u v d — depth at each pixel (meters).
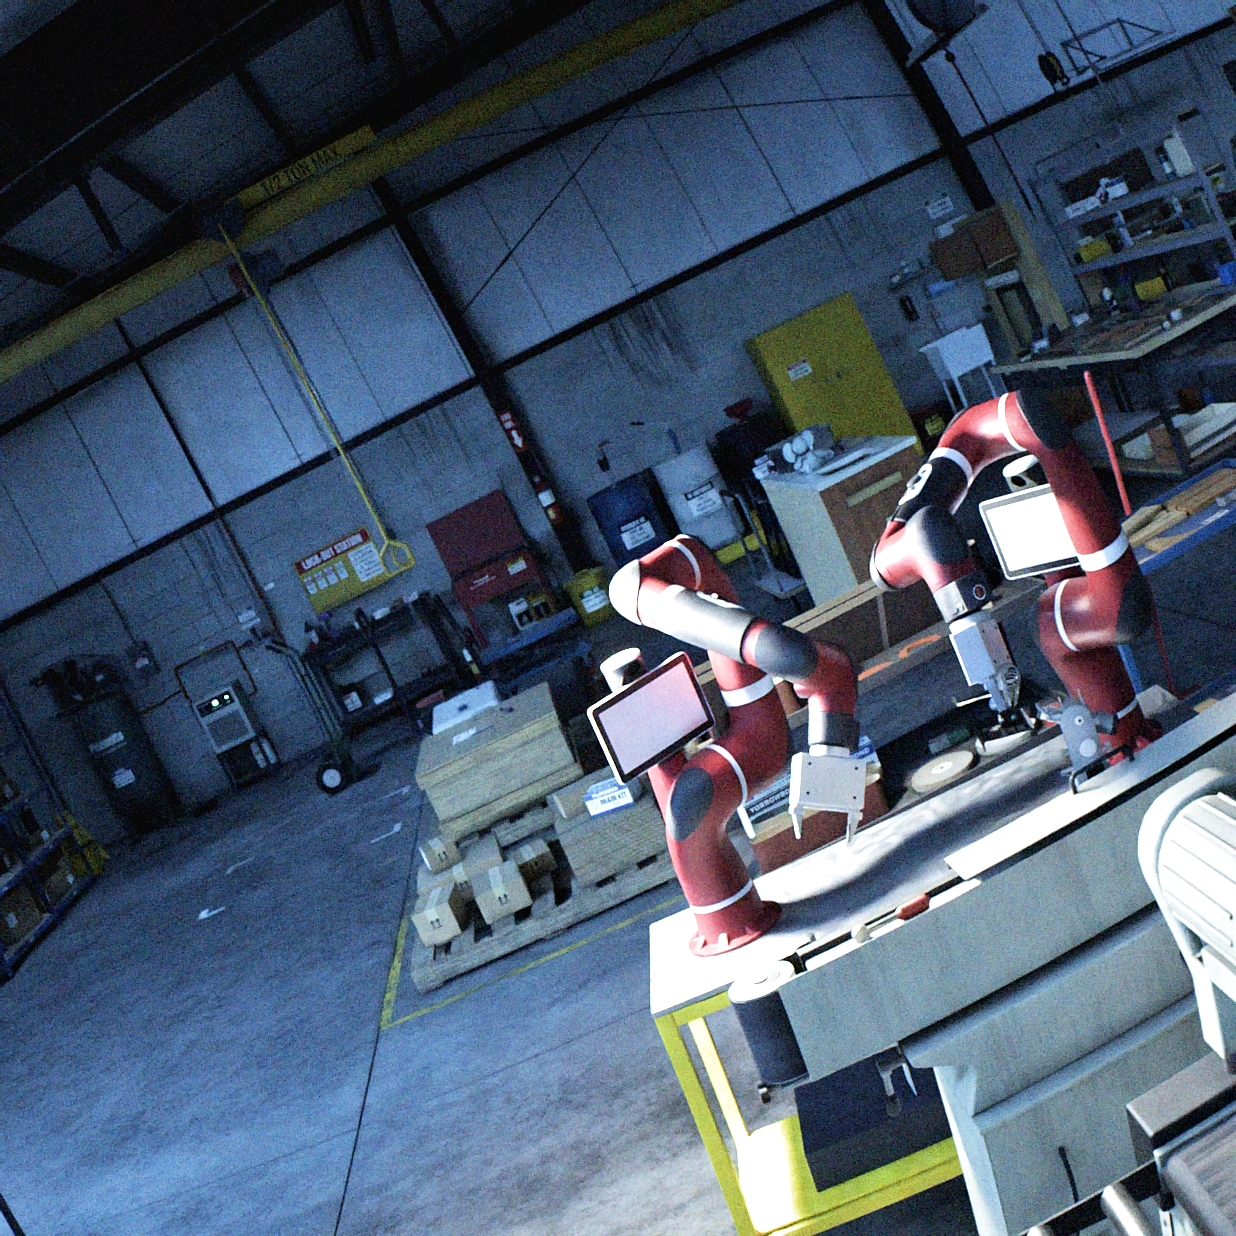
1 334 14.150
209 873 10.745
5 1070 8.047
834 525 6.406
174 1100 6.131
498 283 13.052
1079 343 6.630
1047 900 1.859
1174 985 1.781
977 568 3.573
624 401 12.796
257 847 10.783
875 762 3.818
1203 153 10.527
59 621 14.595
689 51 12.133
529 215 12.843
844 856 2.738
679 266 12.572
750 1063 3.754
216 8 7.348
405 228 12.800
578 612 13.260
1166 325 5.600
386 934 6.942
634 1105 3.922
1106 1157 1.814
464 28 12.401
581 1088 4.224
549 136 12.504
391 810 9.632
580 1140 3.903
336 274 13.450
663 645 10.107
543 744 7.184
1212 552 5.051
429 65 12.825
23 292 13.121
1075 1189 1.791
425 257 12.803
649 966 4.835
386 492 13.540
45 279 12.532
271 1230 4.396
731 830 4.153
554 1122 4.104
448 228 13.087
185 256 7.658
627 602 2.544
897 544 2.056
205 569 14.123
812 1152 2.601
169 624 14.312
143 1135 5.883
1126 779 1.822
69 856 13.355
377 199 13.216
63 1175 5.867
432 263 12.797
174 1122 5.855
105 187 11.548
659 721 2.674
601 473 12.975
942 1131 2.491
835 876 2.672
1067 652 2.278
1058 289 11.363
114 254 7.708
